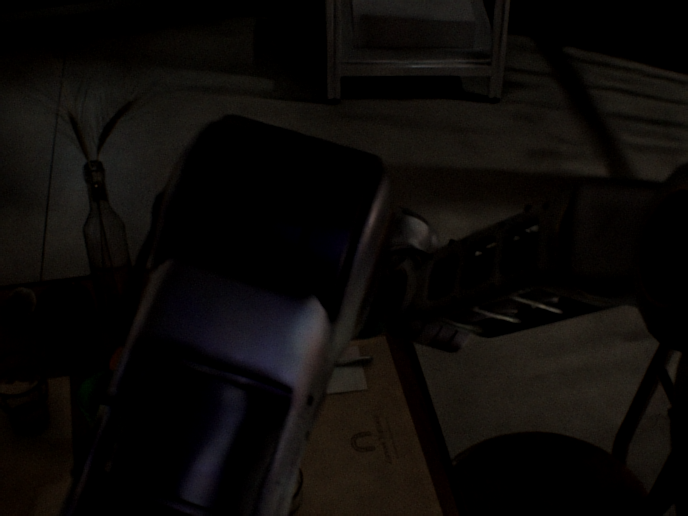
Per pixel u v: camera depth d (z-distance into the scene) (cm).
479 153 314.3
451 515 131.0
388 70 325.3
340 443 139.8
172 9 372.3
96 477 45.7
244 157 50.4
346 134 321.3
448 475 135.7
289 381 47.2
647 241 58.5
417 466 136.9
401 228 112.2
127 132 323.0
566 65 352.9
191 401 47.7
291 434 46.8
